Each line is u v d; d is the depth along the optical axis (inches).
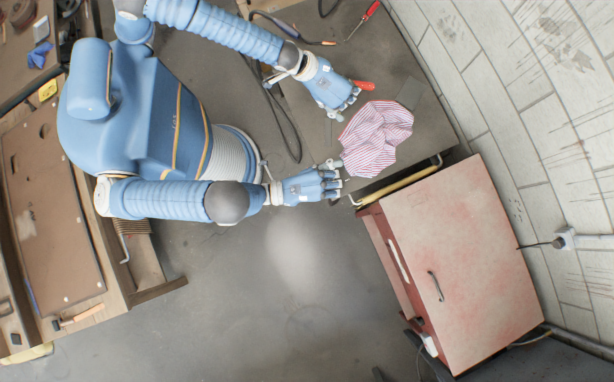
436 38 48.16
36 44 54.38
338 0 54.25
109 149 33.62
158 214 31.52
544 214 40.03
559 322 43.34
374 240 74.39
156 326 79.84
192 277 81.55
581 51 24.20
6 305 40.93
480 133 48.49
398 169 50.92
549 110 32.11
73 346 78.65
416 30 52.72
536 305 45.49
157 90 38.75
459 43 43.12
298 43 53.68
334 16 54.36
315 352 79.12
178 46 89.74
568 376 33.46
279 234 82.91
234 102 87.30
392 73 52.94
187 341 79.40
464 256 46.63
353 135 50.82
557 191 35.83
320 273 81.68
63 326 49.51
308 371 78.47
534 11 27.52
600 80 23.53
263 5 62.90
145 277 70.76
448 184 47.99
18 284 49.27
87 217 52.08
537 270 46.01
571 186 33.00
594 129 26.63
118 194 32.04
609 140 25.15
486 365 47.43
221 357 78.91
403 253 46.77
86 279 49.02
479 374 46.04
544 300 46.27
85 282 48.96
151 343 79.21
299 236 82.84
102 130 32.65
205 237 82.85
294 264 81.98
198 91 87.81
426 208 47.56
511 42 33.17
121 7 23.17
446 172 48.21
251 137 86.04
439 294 44.51
